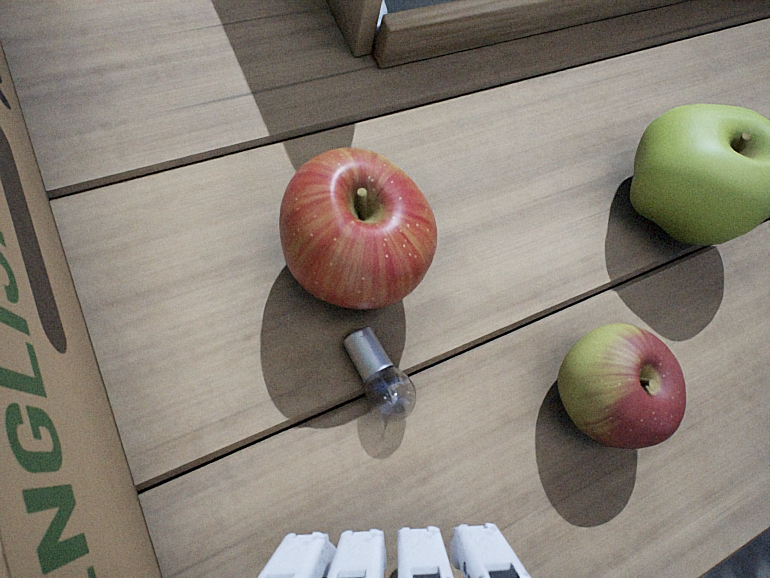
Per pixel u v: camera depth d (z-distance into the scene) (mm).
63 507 131
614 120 314
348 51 292
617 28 343
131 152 246
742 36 366
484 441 233
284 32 287
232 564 198
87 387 185
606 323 266
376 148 274
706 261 293
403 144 278
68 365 174
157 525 198
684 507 242
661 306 277
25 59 251
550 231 278
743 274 295
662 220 270
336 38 293
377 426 226
